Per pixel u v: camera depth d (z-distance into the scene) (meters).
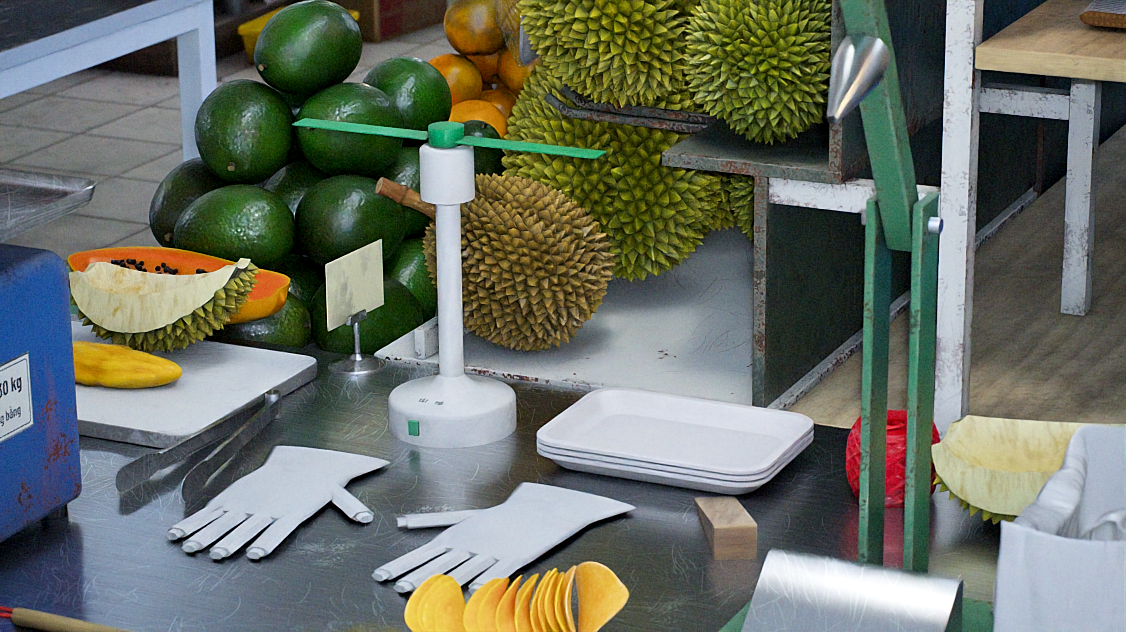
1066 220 2.905
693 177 2.894
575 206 2.782
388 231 2.988
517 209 2.750
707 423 2.587
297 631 2.205
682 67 2.722
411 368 2.791
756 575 2.299
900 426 2.425
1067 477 2.000
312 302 2.974
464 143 2.534
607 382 2.731
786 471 2.517
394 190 2.766
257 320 2.931
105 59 4.533
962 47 2.477
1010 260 3.112
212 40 4.806
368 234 2.971
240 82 3.021
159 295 2.733
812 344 2.751
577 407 2.587
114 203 6.356
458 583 2.175
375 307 2.807
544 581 2.147
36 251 2.351
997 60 2.461
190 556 2.348
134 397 2.670
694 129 2.767
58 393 2.387
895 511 2.426
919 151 2.973
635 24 2.690
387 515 2.429
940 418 2.584
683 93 2.912
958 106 2.493
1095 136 2.877
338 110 2.999
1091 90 2.855
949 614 2.110
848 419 2.642
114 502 2.463
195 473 2.476
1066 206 2.900
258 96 3.006
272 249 2.960
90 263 2.961
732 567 2.315
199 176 3.044
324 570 2.318
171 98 7.287
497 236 2.728
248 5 7.789
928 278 2.139
